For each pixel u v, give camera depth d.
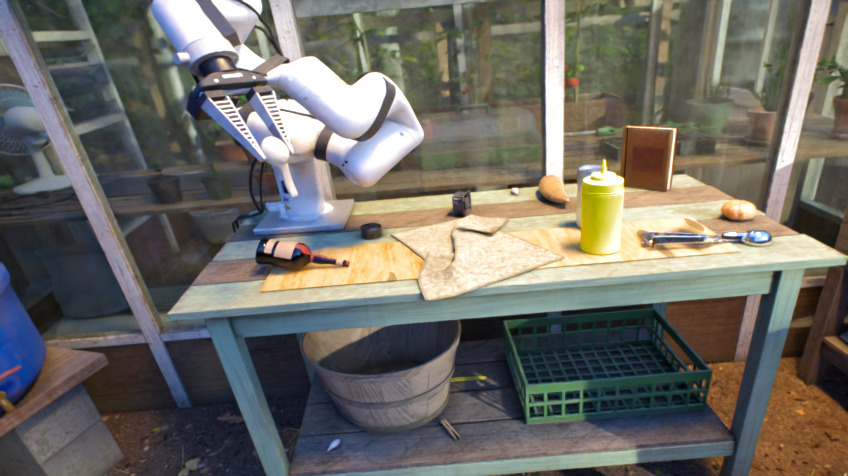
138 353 1.687
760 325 1.034
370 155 0.990
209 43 0.796
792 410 1.562
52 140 1.342
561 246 1.036
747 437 1.160
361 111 0.906
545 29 1.257
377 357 1.498
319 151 1.098
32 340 1.300
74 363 1.417
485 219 1.204
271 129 0.844
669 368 1.402
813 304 1.689
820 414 1.538
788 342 1.763
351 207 1.358
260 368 1.735
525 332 1.702
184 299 0.960
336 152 1.080
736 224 1.074
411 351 1.490
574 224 1.145
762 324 1.027
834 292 1.488
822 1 1.248
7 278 1.262
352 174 1.008
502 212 1.253
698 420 1.231
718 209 1.159
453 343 1.218
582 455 1.184
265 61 0.932
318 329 0.987
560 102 1.342
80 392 1.450
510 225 1.171
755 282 0.971
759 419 1.134
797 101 1.363
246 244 1.194
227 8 0.828
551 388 1.206
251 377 1.038
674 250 0.978
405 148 1.023
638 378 1.201
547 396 1.344
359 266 1.026
